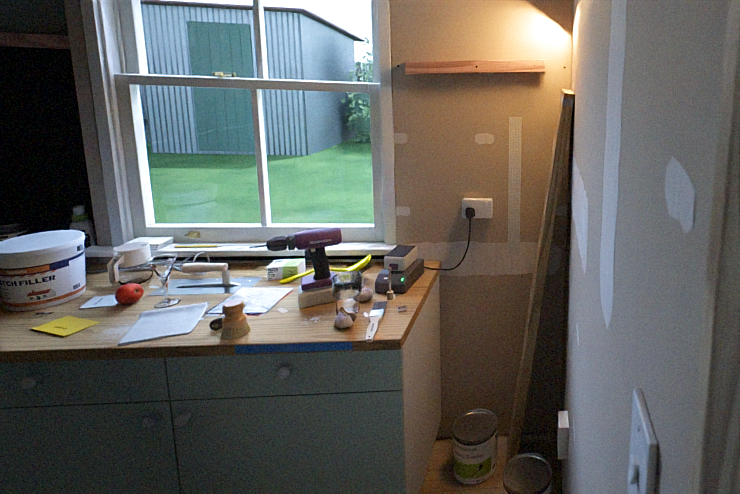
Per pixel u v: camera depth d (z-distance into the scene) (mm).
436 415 1880
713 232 278
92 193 1666
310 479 1406
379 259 1838
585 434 985
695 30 323
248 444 1363
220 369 1317
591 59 1040
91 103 1618
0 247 1376
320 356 1347
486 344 1951
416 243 1843
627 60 586
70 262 1443
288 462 1388
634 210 520
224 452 1358
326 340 1313
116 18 1647
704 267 294
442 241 1855
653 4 451
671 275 368
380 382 1383
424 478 1811
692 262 318
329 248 1764
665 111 397
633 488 448
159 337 1287
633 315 512
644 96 482
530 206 1877
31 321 1338
